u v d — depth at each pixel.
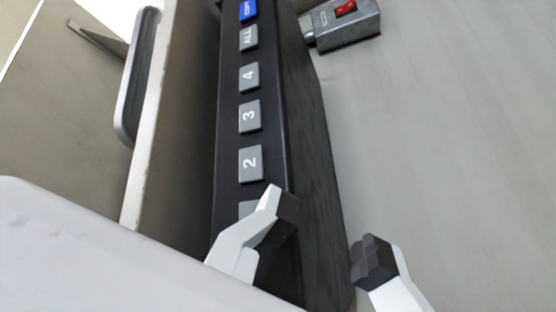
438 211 0.286
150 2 0.879
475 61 0.329
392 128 0.344
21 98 0.405
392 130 0.343
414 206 0.298
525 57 0.306
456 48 0.347
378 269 0.086
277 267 0.108
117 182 0.533
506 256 0.248
